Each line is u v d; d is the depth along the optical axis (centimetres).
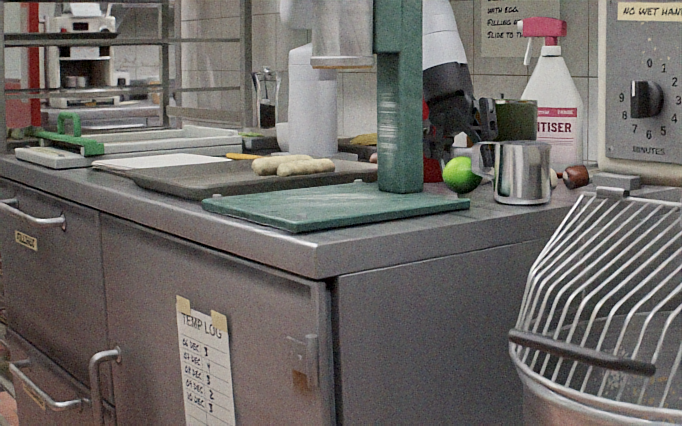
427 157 146.5
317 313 105.6
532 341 85.2
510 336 87.2
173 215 129.1
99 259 151.9
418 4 132.1
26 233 180.8
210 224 121.4
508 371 126.8
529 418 97.6
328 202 124.9
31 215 163.7
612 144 112.5
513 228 125.8
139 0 275.2
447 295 118.3
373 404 111.2
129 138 205.1
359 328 109.2
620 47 110.7
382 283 111.2
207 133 206.4
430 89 142.9
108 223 147.5
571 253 134.2
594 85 175.5
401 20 130.5
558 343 83.4
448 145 146.8
